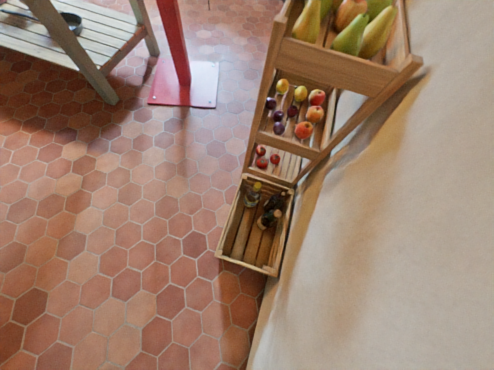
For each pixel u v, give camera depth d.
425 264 0.237
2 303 0.801
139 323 0.816
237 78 1.514
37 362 0.737
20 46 1.117
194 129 1.268
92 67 1.055
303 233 0.670
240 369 0.784
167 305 0.851
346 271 0.379
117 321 0.812
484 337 0.168
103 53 1.157
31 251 0.889
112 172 1.089
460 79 0.276
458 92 0.272
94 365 0.748
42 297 0.822
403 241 0.278
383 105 0.448
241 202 1.073
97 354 0.762
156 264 0.915
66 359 0.748
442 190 0.247
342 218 0.457
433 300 0.216
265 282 0.927
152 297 0.859
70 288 0.844
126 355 0.769
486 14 0.270
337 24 0.480
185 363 0.776
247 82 1.506
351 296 0.342
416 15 0.440
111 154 1.135
